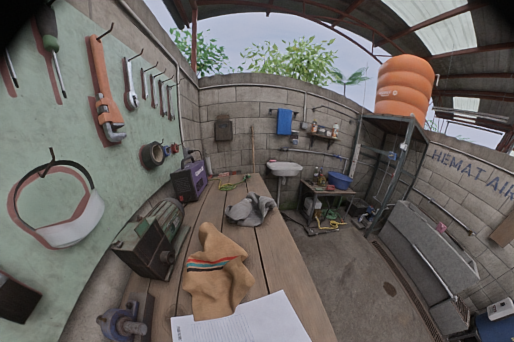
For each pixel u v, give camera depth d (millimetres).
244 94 866
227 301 245
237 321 212
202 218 487
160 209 298
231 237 409
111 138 110
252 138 1223
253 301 252
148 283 237
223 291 255
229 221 465
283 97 951
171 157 521
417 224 861
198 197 639
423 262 755
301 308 239
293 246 386
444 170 492
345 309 851
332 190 1475
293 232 1672
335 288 1036
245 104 956
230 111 979
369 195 2156
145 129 255
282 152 1457
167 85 254
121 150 175
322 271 1202
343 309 855
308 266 1258
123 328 81
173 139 501
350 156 1610
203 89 702
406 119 486
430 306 515
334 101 975
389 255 1289
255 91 860
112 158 149
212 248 285
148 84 150
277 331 198
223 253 319
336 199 2179
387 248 1397
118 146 157
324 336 180
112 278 161
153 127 299
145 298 177
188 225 449
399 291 838
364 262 1246
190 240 389
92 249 104
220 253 311
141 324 106
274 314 229
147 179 344
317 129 1282
